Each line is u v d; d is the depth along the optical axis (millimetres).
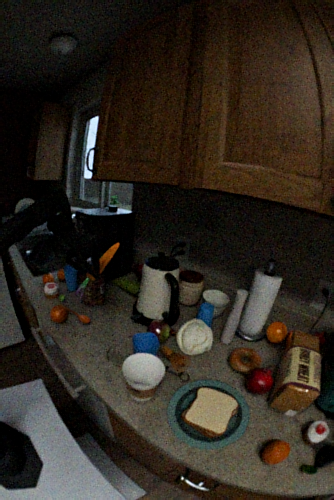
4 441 119
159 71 437
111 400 330
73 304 667
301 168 287
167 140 468
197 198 808
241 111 332
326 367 325
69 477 129
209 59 335
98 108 1309
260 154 334
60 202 355
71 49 749
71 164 1589
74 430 683
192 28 332
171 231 925
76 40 699
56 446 203
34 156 1353
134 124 534
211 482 187
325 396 238
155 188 948
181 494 324
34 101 1421
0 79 883
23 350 1179
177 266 609
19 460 104
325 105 209
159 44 410
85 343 495
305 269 557
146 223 1023
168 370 440
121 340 536
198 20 317
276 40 211
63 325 546
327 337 479
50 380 1006
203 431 250
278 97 271
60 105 1331
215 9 253
